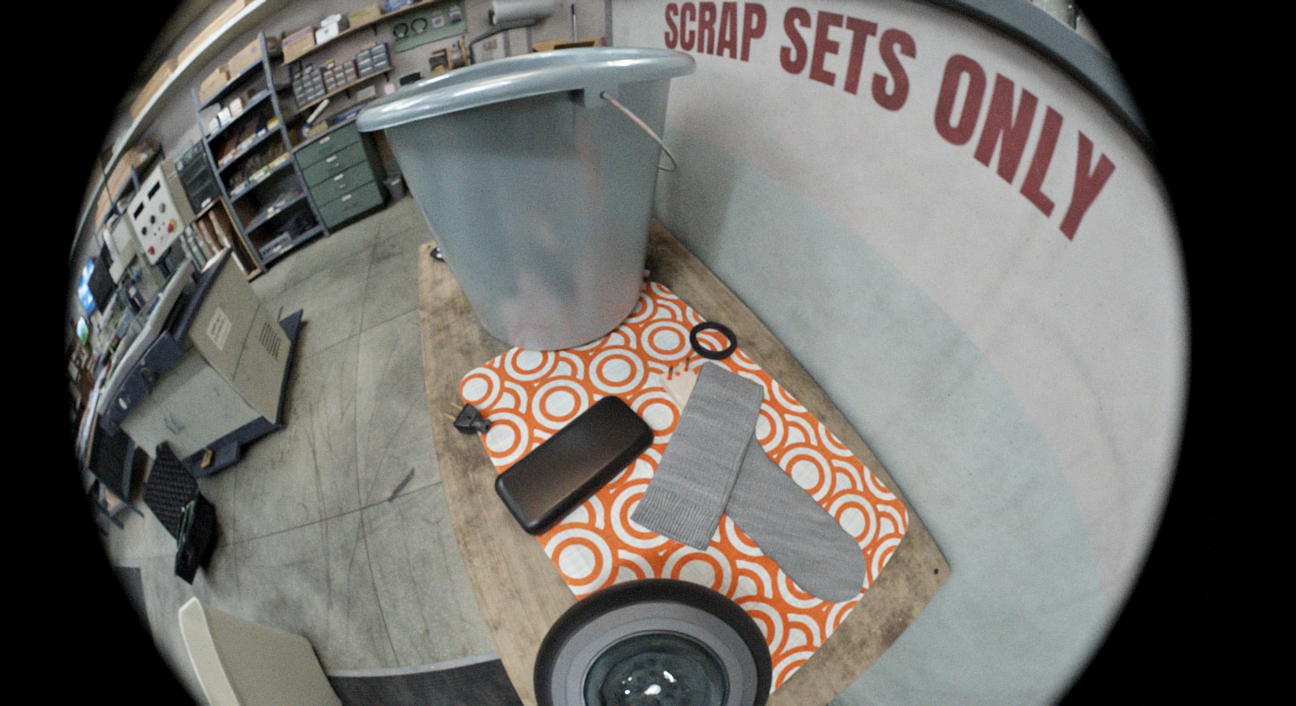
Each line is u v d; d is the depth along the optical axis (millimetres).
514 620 203
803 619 193
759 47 230
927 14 88
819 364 335
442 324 401
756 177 320
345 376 1253
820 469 277
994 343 149
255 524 738
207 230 1285
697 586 175
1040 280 103
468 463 289
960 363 181
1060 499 88
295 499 861
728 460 272
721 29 251
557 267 269
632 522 256
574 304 309
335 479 947
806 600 203
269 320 1089
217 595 419
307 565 709
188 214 501
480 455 295
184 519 448
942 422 205
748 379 318
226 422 785
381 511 900
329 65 1387
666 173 471
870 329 260
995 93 82
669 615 155
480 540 244
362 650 568
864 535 231
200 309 590
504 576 226
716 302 419
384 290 1622
